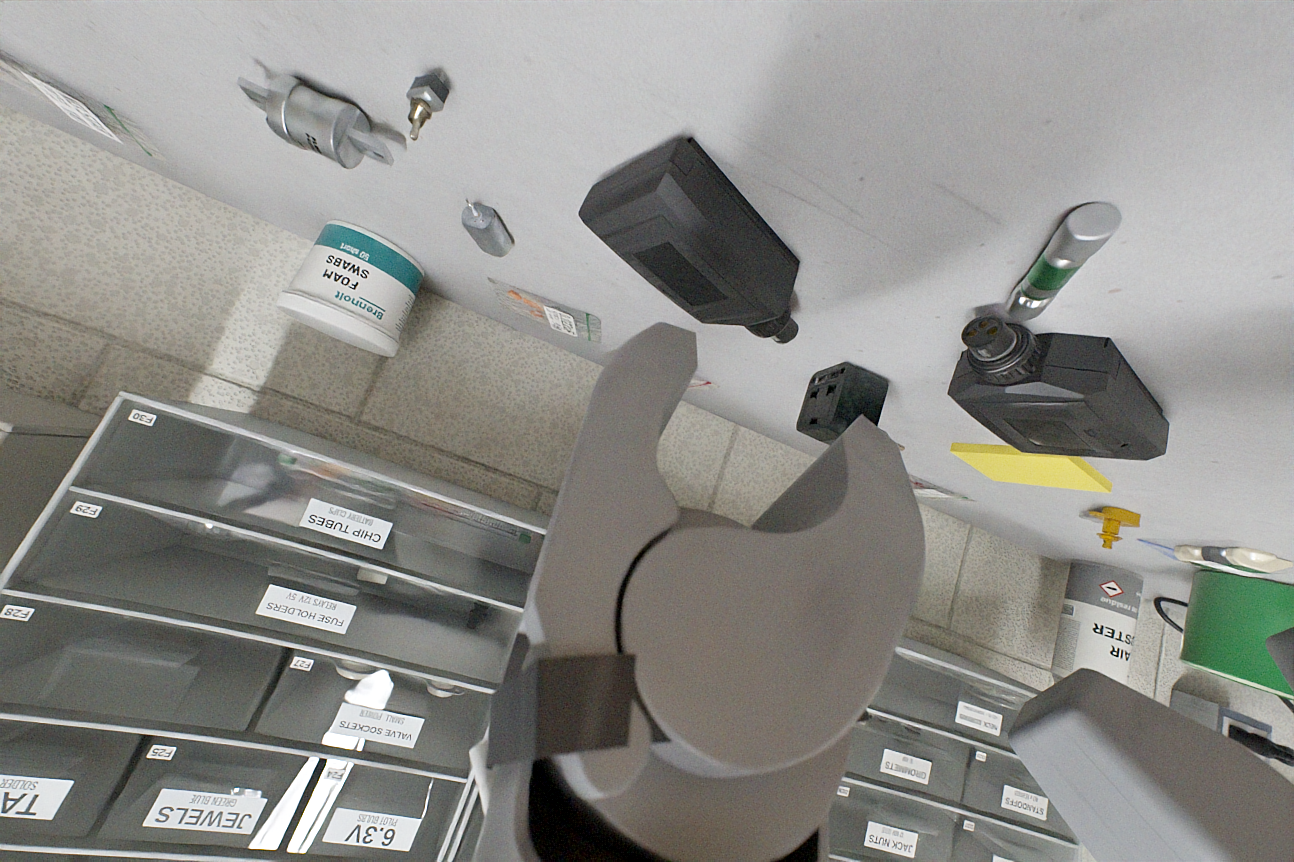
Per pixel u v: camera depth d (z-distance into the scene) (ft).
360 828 1.114
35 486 1.134
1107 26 0.378
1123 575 2.054
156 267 1.474
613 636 0.260
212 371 1.493
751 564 0.314
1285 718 2.757
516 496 1.720
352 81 0.731
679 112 0.573
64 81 1.108
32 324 1.395
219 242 1.520
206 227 1.513
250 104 0.902
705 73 0.513
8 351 1.379
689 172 0.592
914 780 1.535
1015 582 2.338
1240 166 0.443
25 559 0.996
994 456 1.228
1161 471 1.060
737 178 0.643
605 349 1.594
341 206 1.202
